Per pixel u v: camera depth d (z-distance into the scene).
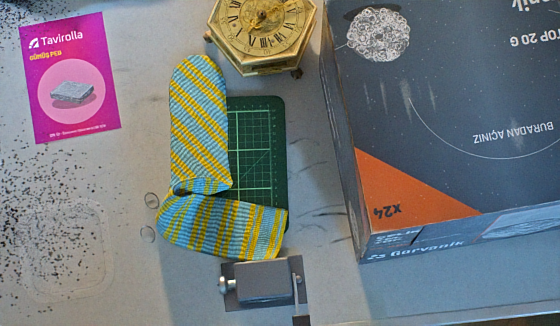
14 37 1.368
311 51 1.356
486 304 1.281
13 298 1.292
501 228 1.197
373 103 1.097
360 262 1.279
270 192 1.312
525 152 1.083
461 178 1.078
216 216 1.302
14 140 1.337
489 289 1.285
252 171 1.319
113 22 1.370
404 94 1.099
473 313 1.278
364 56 1.109
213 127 1.327
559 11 1.116
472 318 1.277
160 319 1.283
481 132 1.088
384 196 1.075
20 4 1.376
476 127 1.090
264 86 1.347
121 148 1.332
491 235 1.243
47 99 1.348
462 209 1.071
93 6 1.375
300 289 1.285
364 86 1.102
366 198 1.075
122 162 1.328
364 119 1.094
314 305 1.284
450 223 1.091
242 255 1.292
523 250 1.295
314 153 1.326
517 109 1.093
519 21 1.115
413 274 1.290
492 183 1.076
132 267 1.298
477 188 1.075
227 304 1.282
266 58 1.282
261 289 1.241
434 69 1.104
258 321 1.281
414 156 1.084
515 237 1.298
